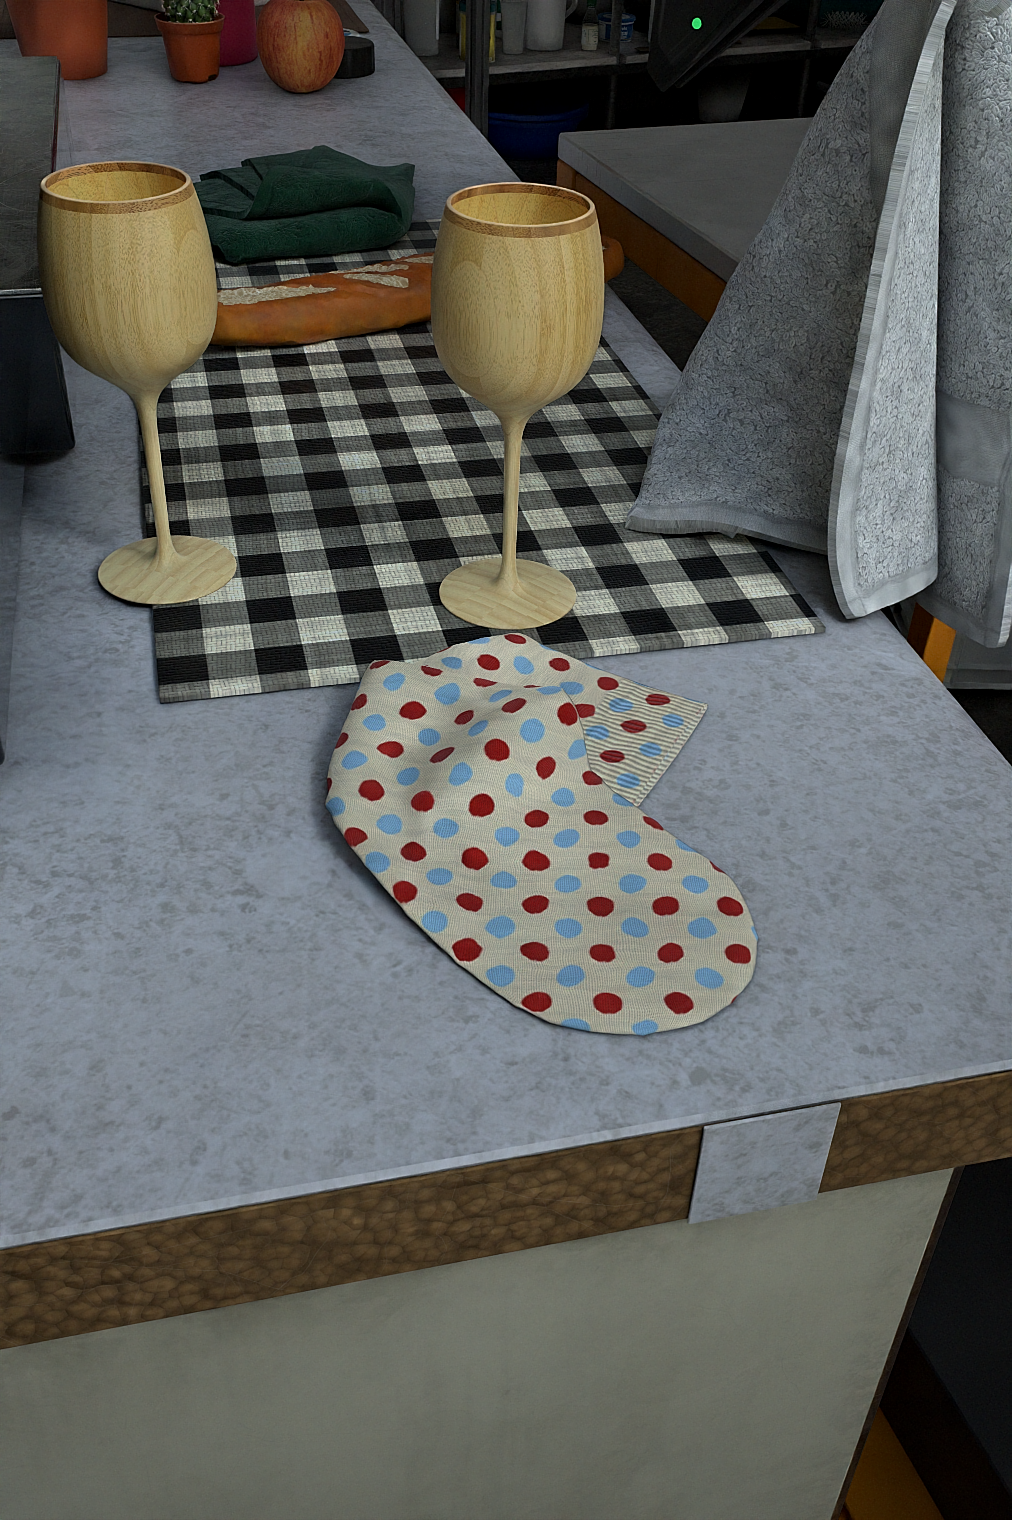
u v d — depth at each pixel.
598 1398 0.417
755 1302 0.405
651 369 0.703
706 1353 0.416
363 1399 0.387
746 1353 0.421
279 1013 0.362
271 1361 0.366
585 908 0.392
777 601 0.525
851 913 0.397
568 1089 0.345
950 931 0.392
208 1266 0.327
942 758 0.456
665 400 0.674
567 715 0.426
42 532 0.556
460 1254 0.348
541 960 0.376
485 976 0.372
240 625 0.501
